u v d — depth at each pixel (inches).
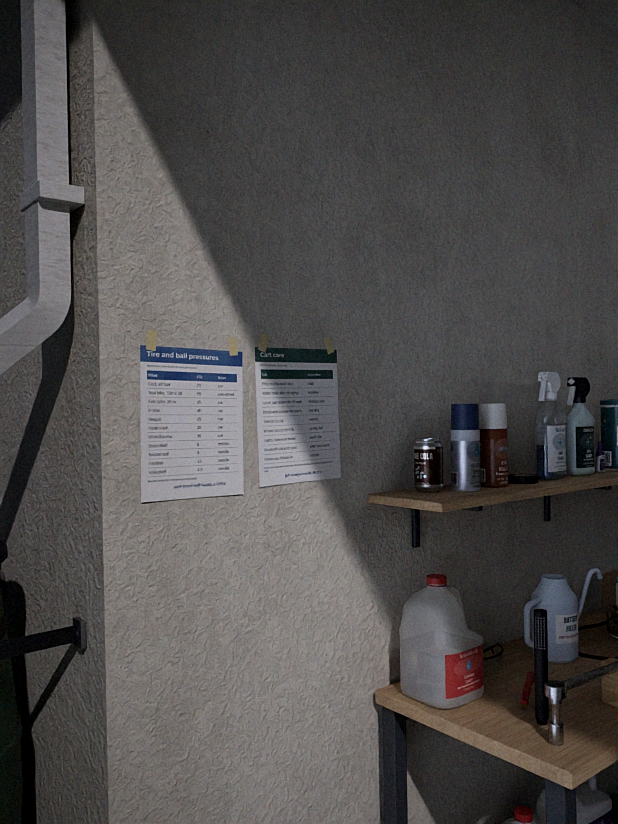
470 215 72.58
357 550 62.53
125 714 48.86
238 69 54.94
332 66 60.98
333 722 60.68
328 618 60.39
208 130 53.23
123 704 48.78
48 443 56.00
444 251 70.02
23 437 60.87
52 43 48.46
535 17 79.99
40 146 47.92
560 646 68.43
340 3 61.59
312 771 59.21
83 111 49.20
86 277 49.33
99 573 48.52
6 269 63.76
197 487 52.39
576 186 85.17
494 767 74.62
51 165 48.38
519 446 77.68
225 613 53.96
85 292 49.52
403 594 66.14
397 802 61.88
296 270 58.41
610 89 90.29
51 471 55.58
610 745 51.94
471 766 72.25
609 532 89.60
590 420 76.30
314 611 59.43
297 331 58.44
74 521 51.96
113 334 48.46
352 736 62.04
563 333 83.25
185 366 51.86
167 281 51.03
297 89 58.57
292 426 57.98
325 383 60.23
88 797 50.84
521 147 78.19
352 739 62.04
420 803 67.46
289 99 58.04
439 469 63.29
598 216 88.31
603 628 79.03
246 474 55.22
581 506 85.52
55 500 55.00
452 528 70.57
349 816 61.78
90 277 48.78
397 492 63.96
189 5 52.27
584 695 60.94
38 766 59.39
